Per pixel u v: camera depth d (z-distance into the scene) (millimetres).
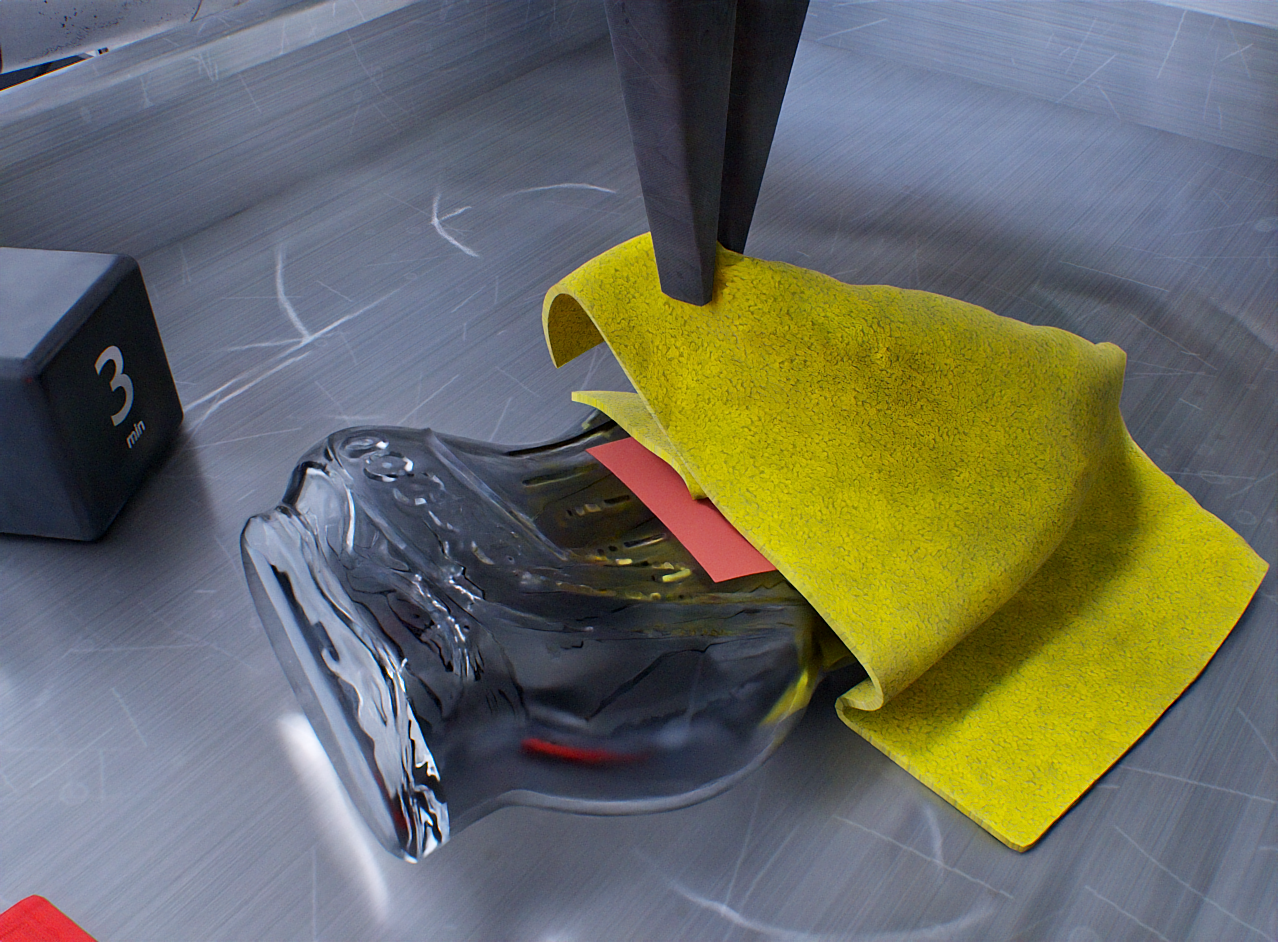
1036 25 596
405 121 593
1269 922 267
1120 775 298
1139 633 330
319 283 485
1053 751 301
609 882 278
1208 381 425
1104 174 548
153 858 284
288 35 522
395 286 482
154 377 389
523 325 459
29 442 342
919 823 289
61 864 283
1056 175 548
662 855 283
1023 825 284
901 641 292
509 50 632
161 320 466
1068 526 322
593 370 435
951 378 300
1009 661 324
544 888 277
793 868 280
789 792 296
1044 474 314
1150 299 466
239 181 528
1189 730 308
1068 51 593
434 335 454
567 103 617
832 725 312
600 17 679
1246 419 408
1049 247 498
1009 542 310
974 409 305
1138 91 582
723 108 262
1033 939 265
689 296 285
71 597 351
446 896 276
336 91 552
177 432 411
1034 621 334
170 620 344
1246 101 554
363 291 479
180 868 282
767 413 300
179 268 496
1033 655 325
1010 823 285
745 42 264
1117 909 270
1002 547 309
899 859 282
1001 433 309
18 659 333
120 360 368
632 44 245
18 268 367
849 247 500
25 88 452
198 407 422
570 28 663
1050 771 296
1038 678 319
